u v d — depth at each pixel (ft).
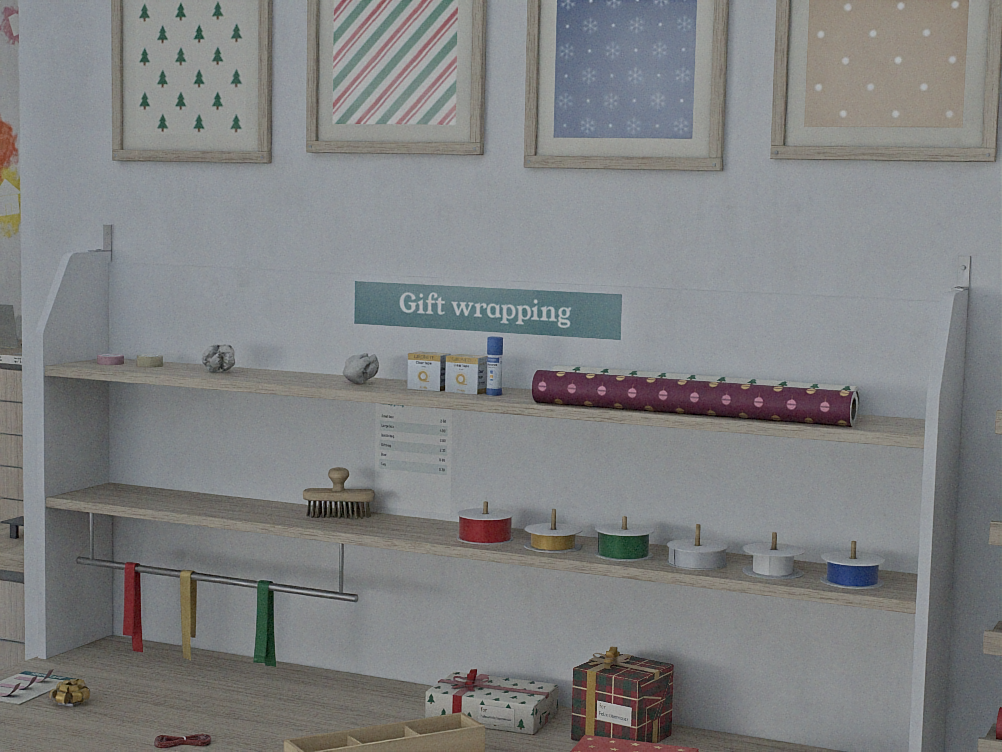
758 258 8.805
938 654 8.280
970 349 8.399
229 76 10.009
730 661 9.077
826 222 8.639
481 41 9.285
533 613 9.540
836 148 8.527
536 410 8.709
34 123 10.679
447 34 9.393
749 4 8.700
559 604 9.467
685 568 8.569
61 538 10.259
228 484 10.273
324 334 9.893
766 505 8.871
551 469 9.367
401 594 9.886
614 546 8.746
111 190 10.479
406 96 9.535
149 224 10.385
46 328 10.006
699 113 8.834
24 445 10.955
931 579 7.964
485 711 9.058
